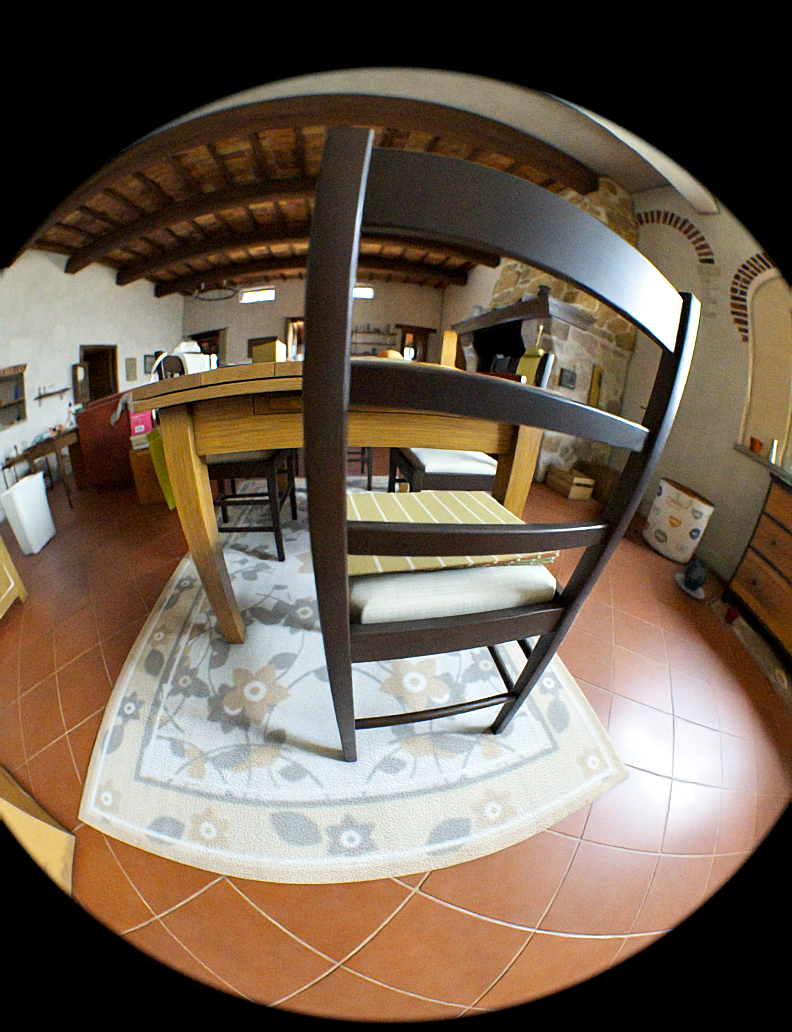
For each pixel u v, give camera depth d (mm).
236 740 540
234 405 483
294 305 5877
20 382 1124
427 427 582
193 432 489
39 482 968
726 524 1241
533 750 560
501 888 268
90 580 912
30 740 231
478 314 2773
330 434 191
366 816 432
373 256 4371
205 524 583
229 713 600
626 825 312
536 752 554
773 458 694
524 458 634
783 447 590
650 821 289
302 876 291
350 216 96
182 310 4990
